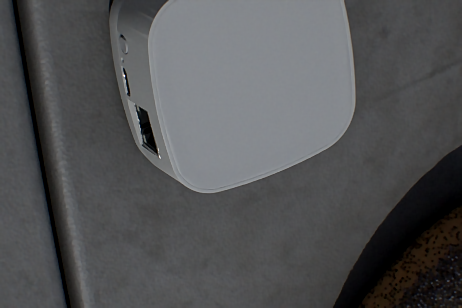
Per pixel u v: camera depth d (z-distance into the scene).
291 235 0.416
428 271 0.417
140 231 0.386
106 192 0.376
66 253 0.380
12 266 0.368
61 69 0.354
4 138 0.353
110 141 0.370
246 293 0.416
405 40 0.411
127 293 0.392
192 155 0.348
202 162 0.351
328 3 0.353
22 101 0.352
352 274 0.436
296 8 0.348
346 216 0.425
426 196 0.440
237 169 0.357
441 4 0.414
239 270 0.411
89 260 0.381
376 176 0.426
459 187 0.447
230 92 0.347
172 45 0.333
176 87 0.338
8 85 0.348
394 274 0.427
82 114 0.363
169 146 0.343
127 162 0.376
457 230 0.426
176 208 0.390
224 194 0.397
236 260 0.409
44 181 0.377
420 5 0.409
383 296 0.424
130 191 0.380
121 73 0.352
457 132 0.437
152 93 0.336
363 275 0.439
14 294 0.372
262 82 0.351
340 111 0.368
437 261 0.419
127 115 0.363
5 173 0.357
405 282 0.421
